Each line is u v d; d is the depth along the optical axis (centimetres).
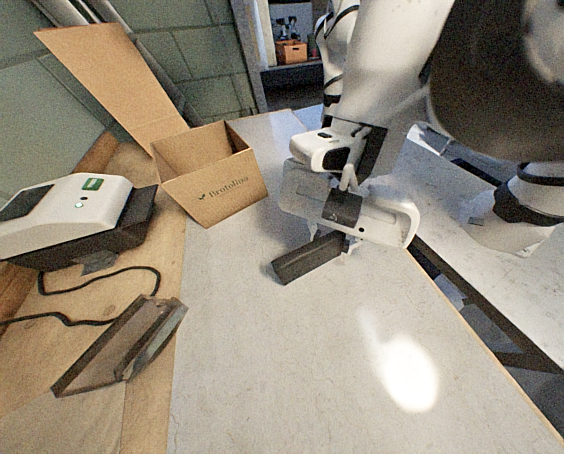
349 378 23.1
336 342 25.6
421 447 19.4
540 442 19.3
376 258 33.5
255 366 24.2
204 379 23.6
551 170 30.1
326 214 16.5
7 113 39.2
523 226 36.6
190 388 23.1
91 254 33.6
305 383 23.0
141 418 21.8
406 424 20.5
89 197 31.3
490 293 36.6
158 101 51.3
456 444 19.5
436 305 28.1
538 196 32.5
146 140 54.7
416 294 29.3
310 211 24.9
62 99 52.6
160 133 55.8
